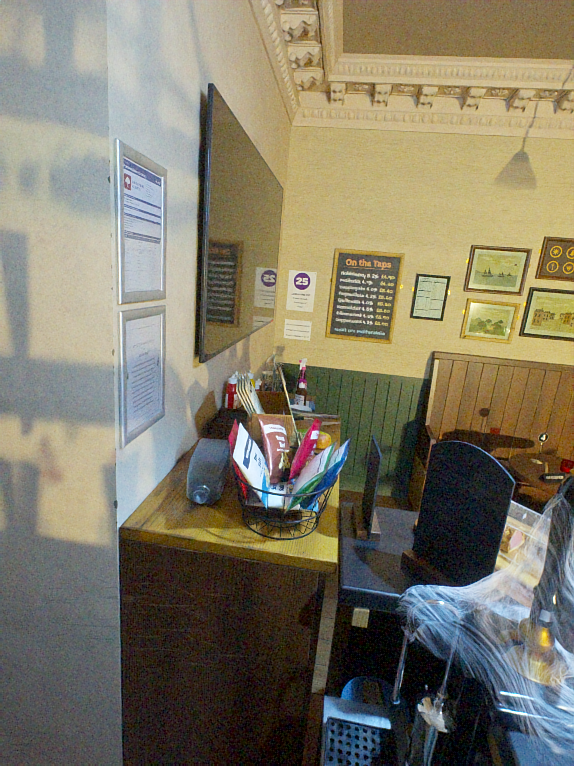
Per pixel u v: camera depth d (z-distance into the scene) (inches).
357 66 98.79
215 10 50.31
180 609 42.02
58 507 41.03
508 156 108.81
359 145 112.92
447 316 120.47
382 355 125.72
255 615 40.94
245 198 66.77
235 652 42.39
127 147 33.74
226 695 43.95
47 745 49.67
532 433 123.51
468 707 28.32
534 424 122.80
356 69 99.07
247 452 39.86
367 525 41.52
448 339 121.98
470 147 109.49
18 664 47.05
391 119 109.18
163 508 44.21
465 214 113.46
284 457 45.31
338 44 92.75
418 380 125.78
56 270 35.13
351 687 44.65
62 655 45.78
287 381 131.79
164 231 42.37
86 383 37.31
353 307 123.23
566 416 121.02
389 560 38.51
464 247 115.47
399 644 51.11
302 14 76.75
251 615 41.00
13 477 40.90
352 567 37.13
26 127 32.62
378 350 125.52
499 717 24.48
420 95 103.43
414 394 127.28
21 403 38.74
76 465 39.56
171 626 42.71
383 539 41.57
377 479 39.19
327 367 128.91
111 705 46.61
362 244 118.90
